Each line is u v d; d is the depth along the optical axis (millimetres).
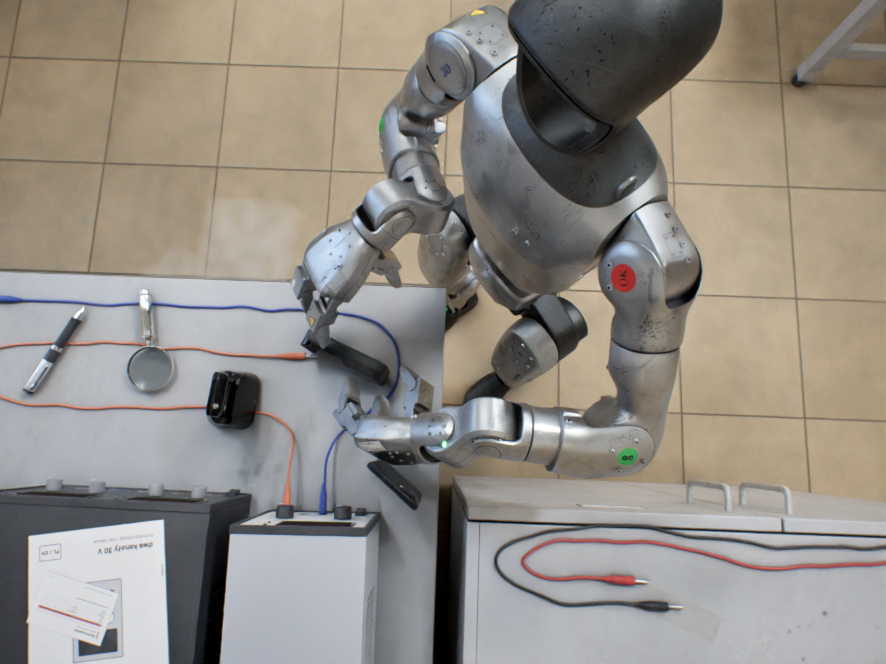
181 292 884
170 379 856
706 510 821
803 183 1744
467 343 1661
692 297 579
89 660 645
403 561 817
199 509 674
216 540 700
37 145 1768
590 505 825
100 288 886
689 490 941
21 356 868
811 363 1650
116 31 1835
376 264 729
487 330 1667
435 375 862
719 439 1613
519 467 1601
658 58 373
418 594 809
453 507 1347
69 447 845
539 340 944
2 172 1753
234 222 1725
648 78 380
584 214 547
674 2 362
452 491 1478
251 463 840
